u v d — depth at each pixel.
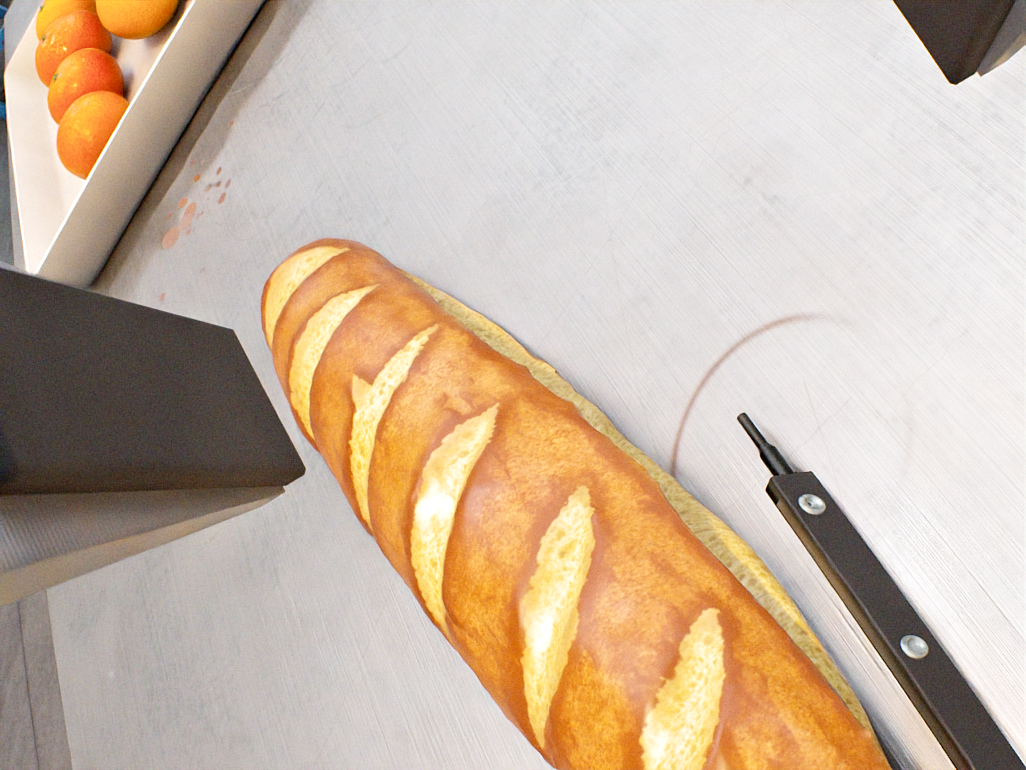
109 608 0.556
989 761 0.222
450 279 0.426
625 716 0.247
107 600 0.560
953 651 0.246
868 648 0.262
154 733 0.489
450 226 0.436
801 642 0.259
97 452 0.050
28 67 0.934
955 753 0.225
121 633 0.539
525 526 0.286
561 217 0.390
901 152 0.295
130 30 0.723
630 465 0.289
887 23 0.310
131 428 0.054
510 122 0.428
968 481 0.256
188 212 0.624
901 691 0.252
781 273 0.314
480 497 0.297
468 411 0.321
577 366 0.363
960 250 0.274
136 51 0.782
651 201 0.360
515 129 0.424
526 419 0.311
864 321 0.290
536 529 0.283
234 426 0.067
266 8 0.637
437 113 0.467
